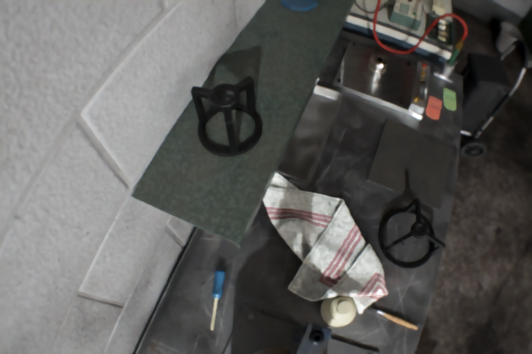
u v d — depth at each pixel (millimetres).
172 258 818
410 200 971
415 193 976
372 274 850
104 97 380
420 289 850
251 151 560
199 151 560
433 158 1031
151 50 433
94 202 437
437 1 1377
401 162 1024
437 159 1029
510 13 2600
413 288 853
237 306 841
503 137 2163
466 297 1657
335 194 982
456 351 1516
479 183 1987
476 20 2865
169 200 521
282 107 600
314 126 1086
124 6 338
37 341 361
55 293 392
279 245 915
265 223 944
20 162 279
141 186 532
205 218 508
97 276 496
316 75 636
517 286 1657
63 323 427
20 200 295
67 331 437
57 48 272
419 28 1321
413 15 1255
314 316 828
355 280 842
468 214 1891
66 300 423
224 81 629
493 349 1492
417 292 847
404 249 904
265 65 648
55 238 370
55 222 363
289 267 888
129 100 434
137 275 648
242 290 860
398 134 1071
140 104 464
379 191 985
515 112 2285
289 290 860
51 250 367
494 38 2742
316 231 916
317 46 675
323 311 809
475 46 2641
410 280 863
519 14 2537
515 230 1828
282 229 914
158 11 406
